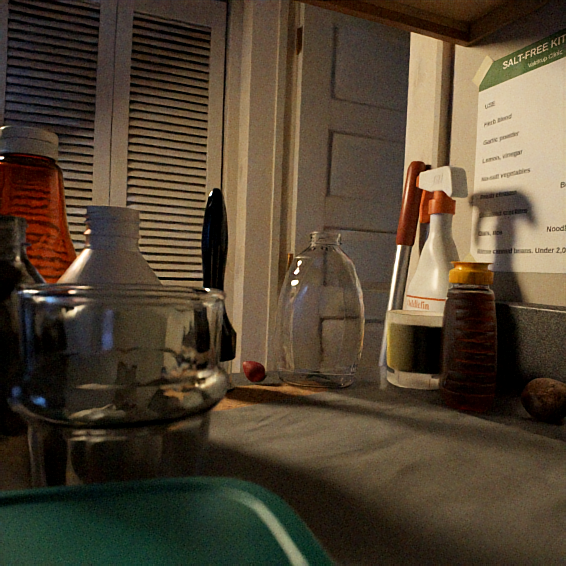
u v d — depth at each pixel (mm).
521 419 443
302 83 1649
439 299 589
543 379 456
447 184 599
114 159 1627
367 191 1776
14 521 128
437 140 719
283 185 1681
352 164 1744
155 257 1698
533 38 581
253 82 1625
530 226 581
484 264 476
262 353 1679
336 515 254
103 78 1603
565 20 541
